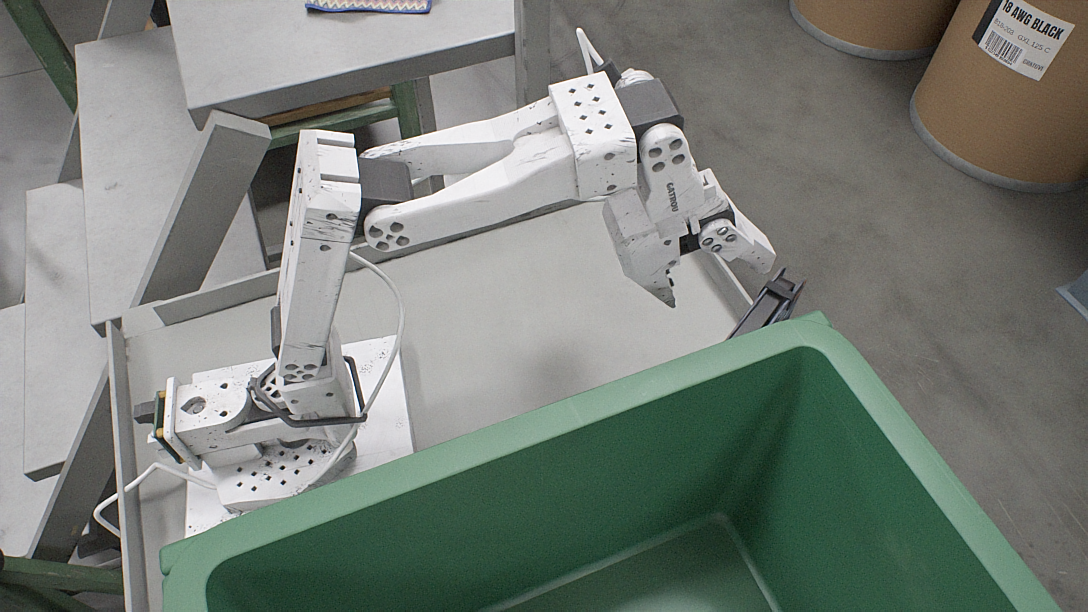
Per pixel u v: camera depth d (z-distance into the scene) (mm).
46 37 1317
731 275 602
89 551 1191
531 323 604
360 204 325
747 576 467
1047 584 1298
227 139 652
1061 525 1361
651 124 341
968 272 1716
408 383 570
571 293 622
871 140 1987
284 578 307
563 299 618
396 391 547
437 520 322
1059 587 1295
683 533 483
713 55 2211
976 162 1873
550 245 654
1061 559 1324
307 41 699
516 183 337
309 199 318
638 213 407
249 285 604
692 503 458
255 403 469
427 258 645
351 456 509
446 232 349
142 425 549
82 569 1025
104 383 830
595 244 655
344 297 619
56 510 973
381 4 734
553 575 461
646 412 320
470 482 305
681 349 589
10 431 1218
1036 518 1368
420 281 630
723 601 458
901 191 1873
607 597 460
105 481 966
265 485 488
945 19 2117
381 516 297
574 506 377
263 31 709
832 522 365
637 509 423
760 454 415
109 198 896
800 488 386
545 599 459
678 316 608
